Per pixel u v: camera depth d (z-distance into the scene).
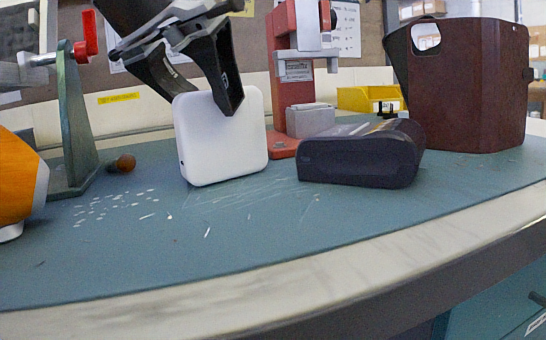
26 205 0.200
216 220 0.221
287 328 0.127
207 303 0.139
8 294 0.135
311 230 0.197
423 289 0.150
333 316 0.133
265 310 0.133
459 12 5.641
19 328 0.115
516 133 0.346
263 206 0.240
